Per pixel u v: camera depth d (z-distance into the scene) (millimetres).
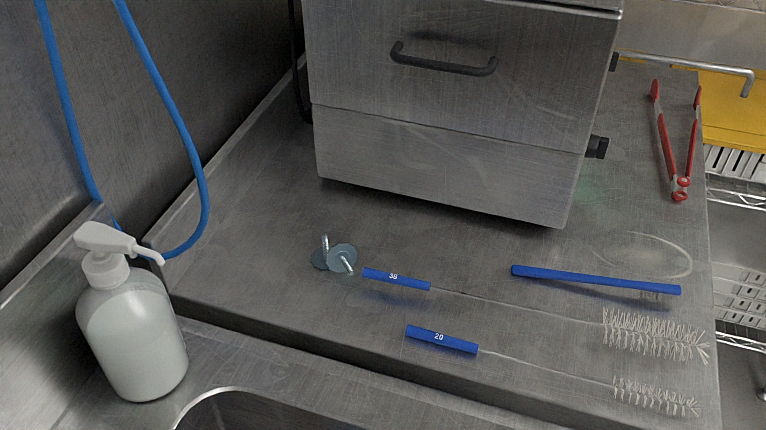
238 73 811
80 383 606
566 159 686
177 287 703
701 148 895
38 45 499
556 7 584
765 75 1358
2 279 515
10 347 510
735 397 1558
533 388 611
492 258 737
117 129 611
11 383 520
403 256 739
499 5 598
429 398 602
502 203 754
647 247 751
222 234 765
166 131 688
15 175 505
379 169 781
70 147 556
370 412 592
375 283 708
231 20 767
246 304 686
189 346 646
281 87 862
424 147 737
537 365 619
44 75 511
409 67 673
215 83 763
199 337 654
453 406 596
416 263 731
